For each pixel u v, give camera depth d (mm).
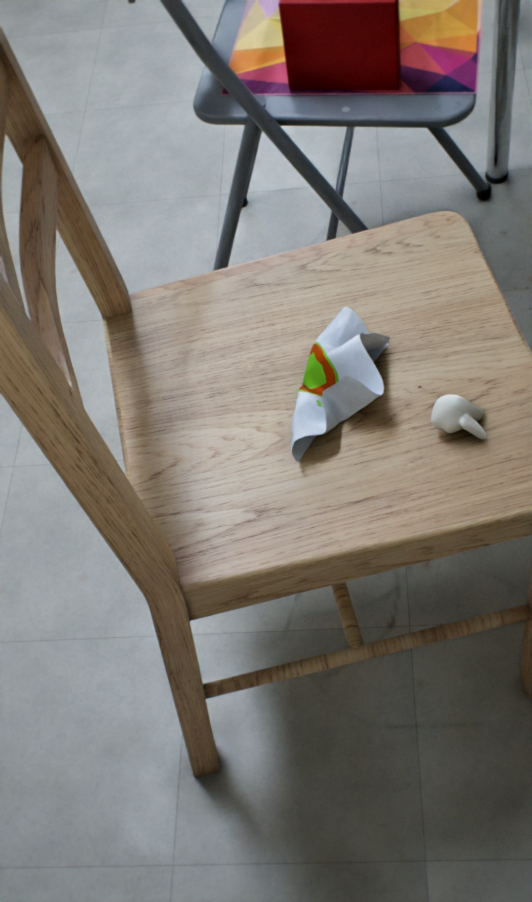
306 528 986
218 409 1085
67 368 805
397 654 1389
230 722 1361
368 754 1314
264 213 1940
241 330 1148
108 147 2115
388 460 1021
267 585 1004
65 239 1086
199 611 1015
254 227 1921
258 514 1002
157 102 2186
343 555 968
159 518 1013
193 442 1063
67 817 1312
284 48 1346
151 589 949
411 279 1163
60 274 1908
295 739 1337
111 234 1957
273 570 967
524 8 2229
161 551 919
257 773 1317
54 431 753
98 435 812
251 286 1186
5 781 1350
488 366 1076
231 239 1552
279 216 1931
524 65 2112
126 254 1919
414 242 1197
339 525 984
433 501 987
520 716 1320
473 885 1209
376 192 1938
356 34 1312
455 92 1350
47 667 1440
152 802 1311
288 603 1454
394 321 1129
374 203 1921
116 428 1677
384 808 1272
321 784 1299
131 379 1124
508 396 1050
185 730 1206
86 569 1526
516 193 1891
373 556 977
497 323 1109
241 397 1091
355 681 1374
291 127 2083
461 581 1442
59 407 734
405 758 1306
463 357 1087
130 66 2276
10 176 2097
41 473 1641
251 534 990
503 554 1459
